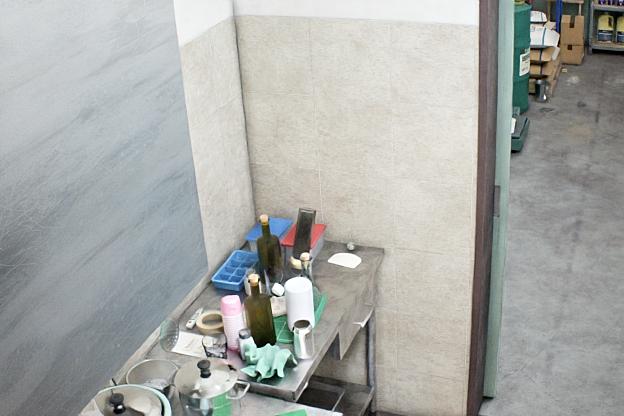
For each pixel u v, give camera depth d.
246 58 3.097
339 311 2.889
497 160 3.126
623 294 4.297
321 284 3.051
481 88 2.785
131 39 0.833
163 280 0.955
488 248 3.207
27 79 0.693
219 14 2.936
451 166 2.975
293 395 2.534
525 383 3.734
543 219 5.096
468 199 3.008
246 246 3.338
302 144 3.176
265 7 2.974
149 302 0.931
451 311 3.262
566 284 4.432
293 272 3.139
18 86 0.684
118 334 0.878
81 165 0.783
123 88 0.832
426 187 3.054
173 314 2.884
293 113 3.129
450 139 2.928
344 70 2.965
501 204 3.204
